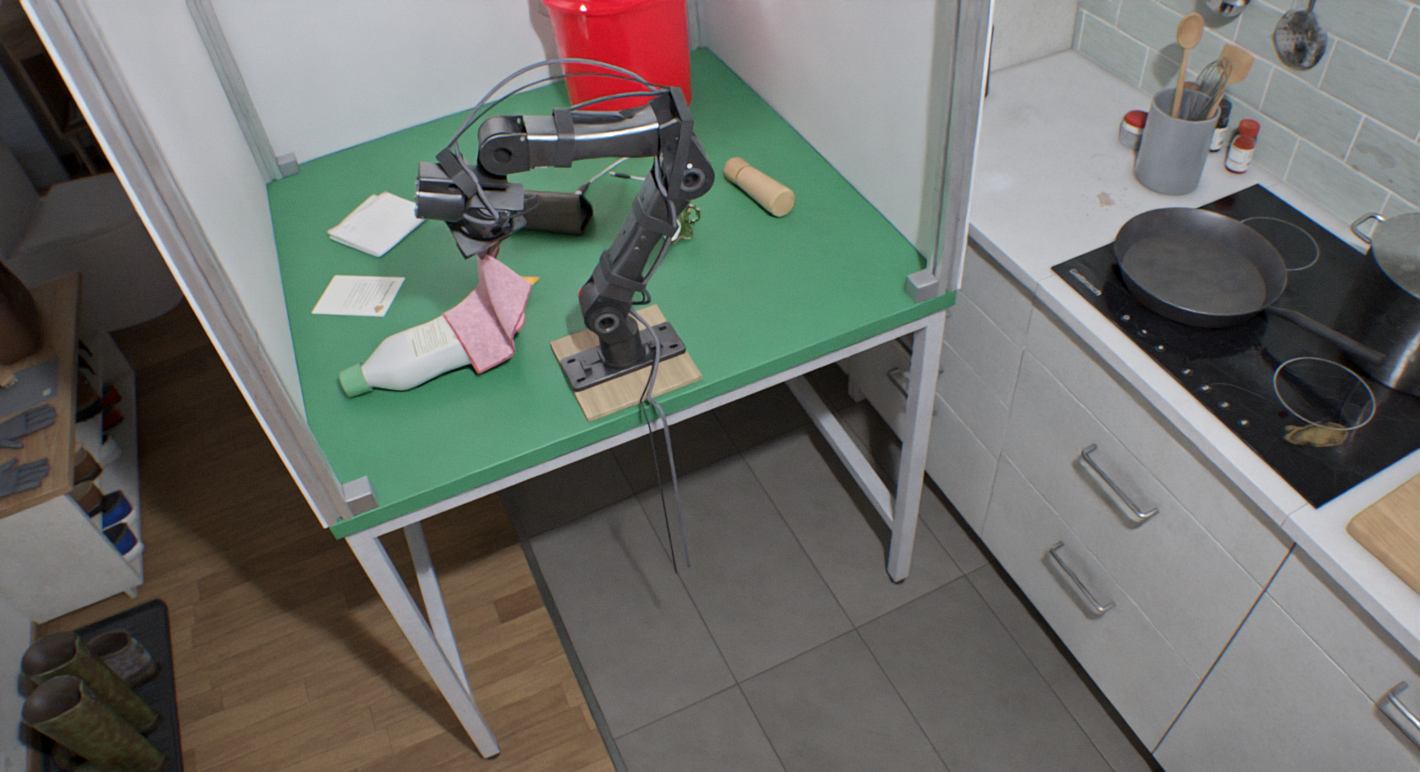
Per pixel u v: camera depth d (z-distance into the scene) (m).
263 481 2.678
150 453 2.802
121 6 1.172
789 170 1.878
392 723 2.131
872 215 1.755
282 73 1.953
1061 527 1.844
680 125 1.227
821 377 2.736
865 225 1.737
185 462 2.761
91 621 2.396
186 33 1.631
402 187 1.984
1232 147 1.735
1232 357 1.432
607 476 2.569
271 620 2.352
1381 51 1.452
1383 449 1.280
